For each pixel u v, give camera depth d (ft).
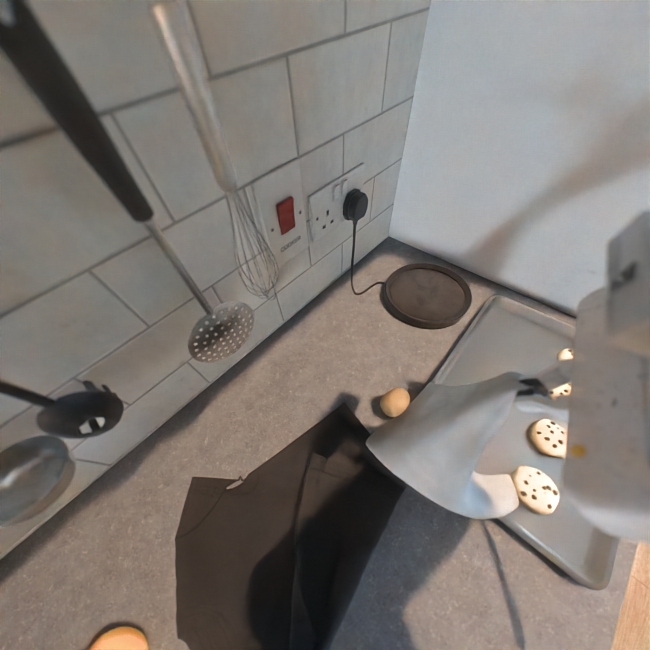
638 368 0.561
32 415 0.958
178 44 0.546
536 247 1.575
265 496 1.239
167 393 1.402
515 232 1.603
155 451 1.413
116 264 0.885
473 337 1.637
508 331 1.639
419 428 1.133
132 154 0.759
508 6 1.091
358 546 1.071
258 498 1.237
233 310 1.103
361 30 1.062
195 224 1.006
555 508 1.121
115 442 1.326
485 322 1.692
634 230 0.477
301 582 1.044
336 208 1.535
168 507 1.256
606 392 0.579
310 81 1.024
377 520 1.116
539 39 1.090
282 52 0.896
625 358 0.593
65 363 0.942
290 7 0.841
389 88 1.350
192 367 1.432
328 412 1.451
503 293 1.822
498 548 1.067
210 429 1.456
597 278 1.463
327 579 1.046
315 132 1.171
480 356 1.558
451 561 1.058
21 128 0.594
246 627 0.997
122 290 0.946
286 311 1.803
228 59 0.799
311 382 1.564
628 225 0.501
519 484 1.141
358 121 1.321
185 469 1.347
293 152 1.146
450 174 1.651
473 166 1.538
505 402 0.818
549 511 1.086
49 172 0.661
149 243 0.924
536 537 1.073
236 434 1.427
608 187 1.217
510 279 1.806
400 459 1.143
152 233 0.723
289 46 0.902
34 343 0.840
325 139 1.233
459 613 0.974
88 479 1.331
